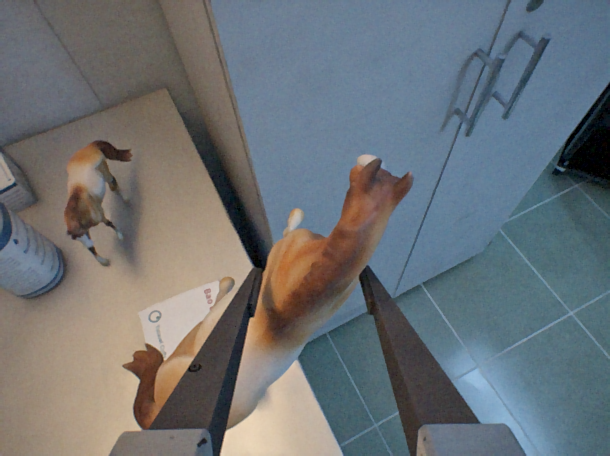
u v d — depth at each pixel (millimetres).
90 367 602
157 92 861
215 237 693
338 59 470
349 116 560
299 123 525
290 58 438
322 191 682
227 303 209
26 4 664
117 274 670
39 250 618
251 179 615
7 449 557
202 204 725
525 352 1445
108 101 858
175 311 583
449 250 1336
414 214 950
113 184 704
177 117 825
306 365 1460
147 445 87
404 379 109
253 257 1667
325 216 757
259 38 402
